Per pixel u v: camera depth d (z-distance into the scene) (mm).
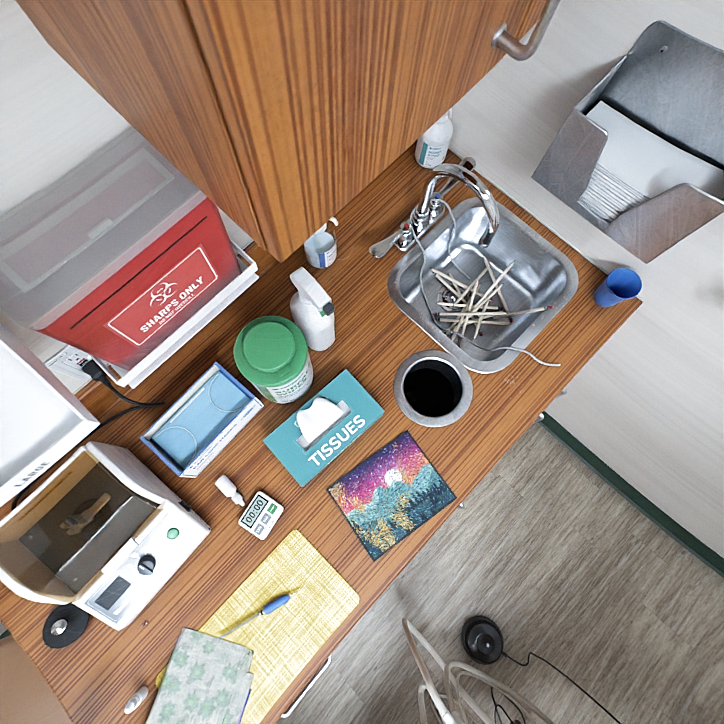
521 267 1158
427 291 1205
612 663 1700
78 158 562
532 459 1859
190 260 644
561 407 1684
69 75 504
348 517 924
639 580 1761
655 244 797
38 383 493
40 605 891
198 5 213
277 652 869
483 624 1675
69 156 553
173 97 315
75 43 403
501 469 1849
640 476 1641
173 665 850
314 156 344
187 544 866
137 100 384
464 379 994
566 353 1012
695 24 697
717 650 1723
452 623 1717
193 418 906
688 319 1002
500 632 1695
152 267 594
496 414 979
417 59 359
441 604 1731
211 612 886
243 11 222
